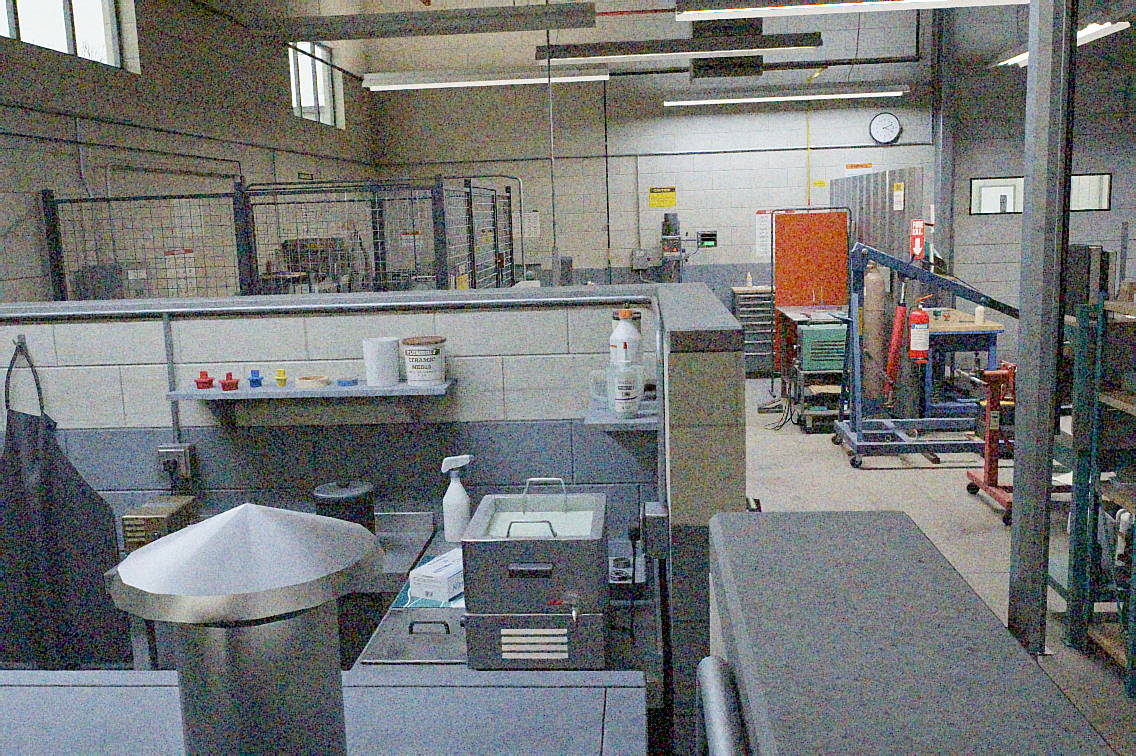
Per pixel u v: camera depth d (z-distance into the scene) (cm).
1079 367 412.1
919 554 68.3
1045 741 44.4
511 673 80.4
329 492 300.9
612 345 267.7
